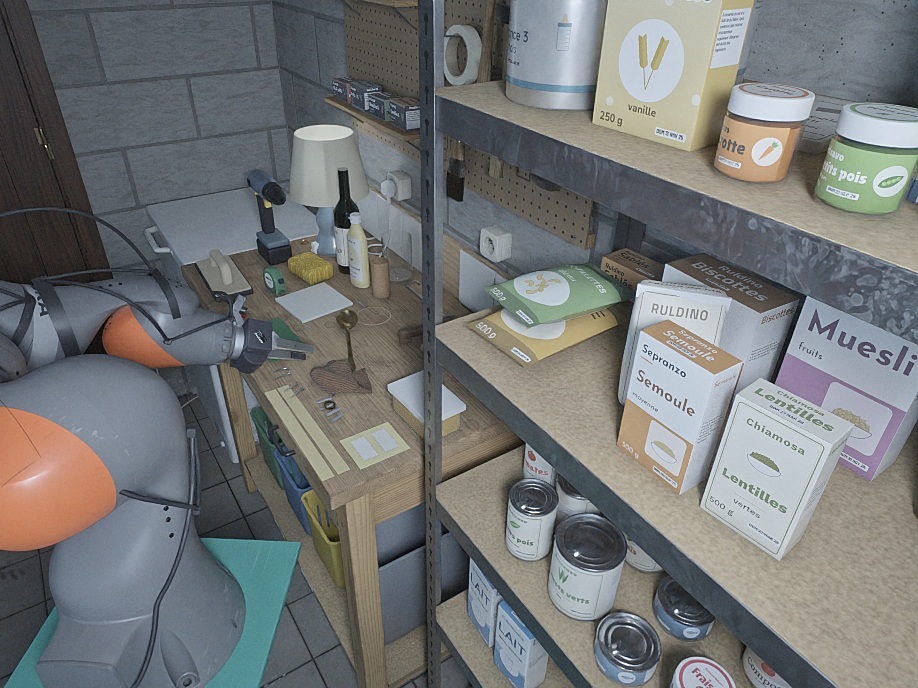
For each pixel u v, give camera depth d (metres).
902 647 0.542
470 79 1.278
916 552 0.625
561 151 0.599
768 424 0.572
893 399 0.655
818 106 0.675
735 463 0.614
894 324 0.395
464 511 1.102
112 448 0.646
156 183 2.281
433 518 1.155
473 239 1.562
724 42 0.531
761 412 0.573
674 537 0.636
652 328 0.662
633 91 0.598
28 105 1.972
